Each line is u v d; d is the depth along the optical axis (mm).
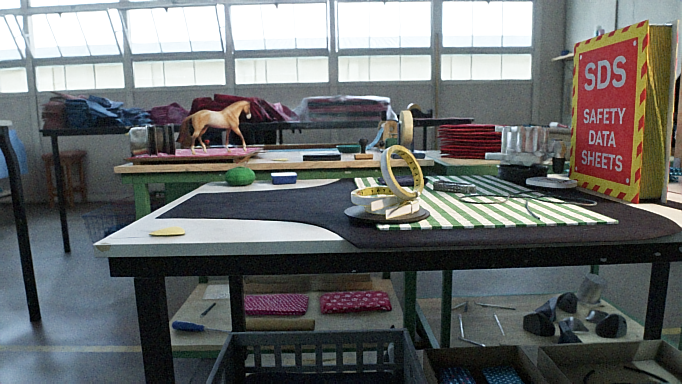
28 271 2009
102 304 2252
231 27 4857
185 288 2465
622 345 1100
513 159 1010
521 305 1753
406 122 1229
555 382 1009
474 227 614
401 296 2298
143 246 573
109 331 1954
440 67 5119
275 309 1508
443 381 1009
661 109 728
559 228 600
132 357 1732
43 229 3917
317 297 1653
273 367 992
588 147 908
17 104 5124
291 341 980
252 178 1067
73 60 5043
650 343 1100
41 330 1960
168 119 2980
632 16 3889
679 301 2107
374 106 2959
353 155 1384
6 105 5124
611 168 825
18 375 1594
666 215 662
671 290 2245
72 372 1621
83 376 1595
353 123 2959
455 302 1803
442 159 1424
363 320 1454
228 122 1295
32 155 5224
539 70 5117
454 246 578
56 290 2447
